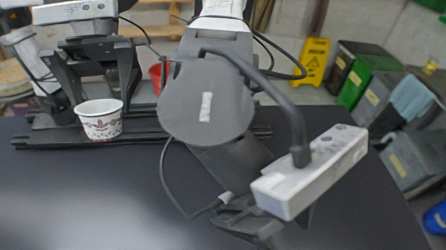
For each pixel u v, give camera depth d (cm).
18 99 142.4
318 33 199.2
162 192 60.8
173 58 23.8
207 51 18.7
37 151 65.3
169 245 51.2
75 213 53.8
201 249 51.3
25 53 46.8
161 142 71.2
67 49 30.6
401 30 199.3
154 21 185.8
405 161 142.7
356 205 62.1
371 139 204.6
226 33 25.7
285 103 13.1
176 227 54.5
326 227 57.1
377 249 52.8
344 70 216.8
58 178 60.0
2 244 44.6
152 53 212.1
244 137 22.7
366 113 193.2
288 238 54.6
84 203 56.0
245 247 52.4
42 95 55.5
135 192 60.0
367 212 60.6
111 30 32.1
